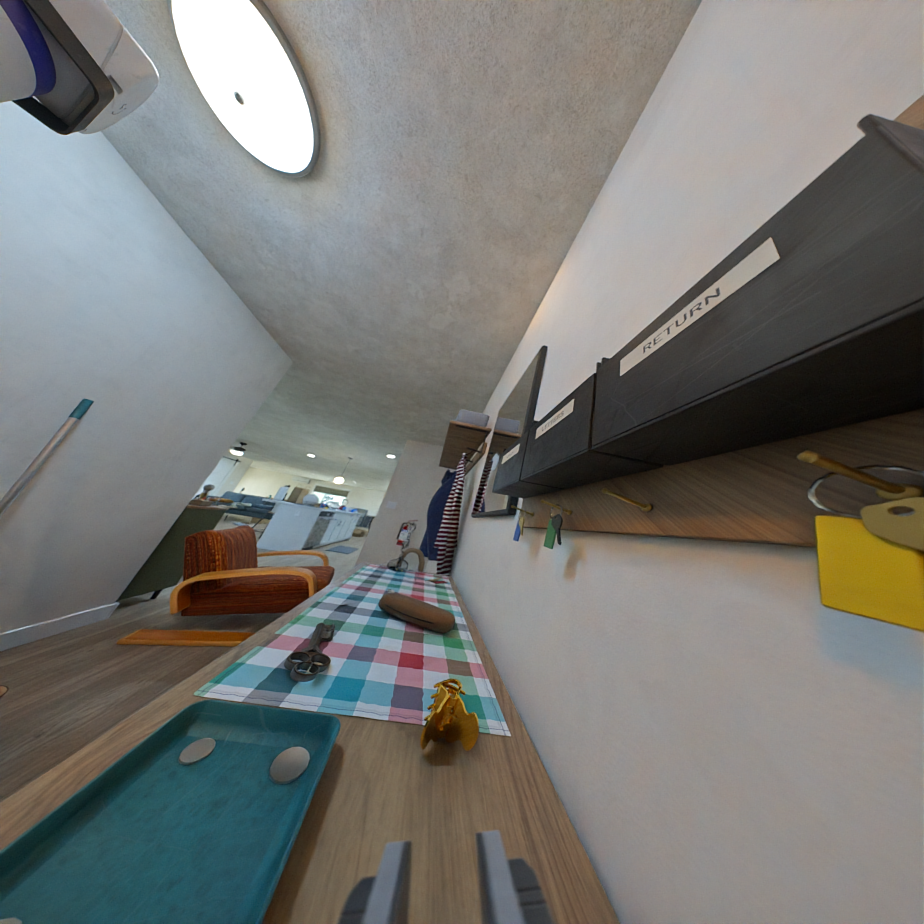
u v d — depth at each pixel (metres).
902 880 0.077
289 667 0.245
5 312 0.728
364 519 11.281
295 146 0.700
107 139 0.799
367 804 0.150
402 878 0.053
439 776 0.174
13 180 0.677
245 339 1.481
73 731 0.702
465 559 0.859
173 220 1.010
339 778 0.161
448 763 0.185
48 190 0.731
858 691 0.094
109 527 1.139
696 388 0.117
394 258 1.009
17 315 0.748
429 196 0.797
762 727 0.113
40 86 0.193
